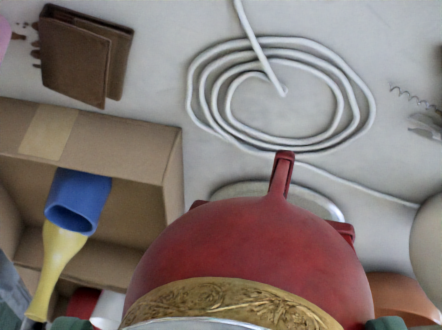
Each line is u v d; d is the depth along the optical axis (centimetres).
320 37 46.0
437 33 42.8
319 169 61.7
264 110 55.5
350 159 59.5
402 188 62.0
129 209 78.7
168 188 59.2
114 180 72.5
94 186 64.5
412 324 85.7
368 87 49.7
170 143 59.5
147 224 81.7
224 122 58.0
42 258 88.6
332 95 51.6
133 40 50.7
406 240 71.9
